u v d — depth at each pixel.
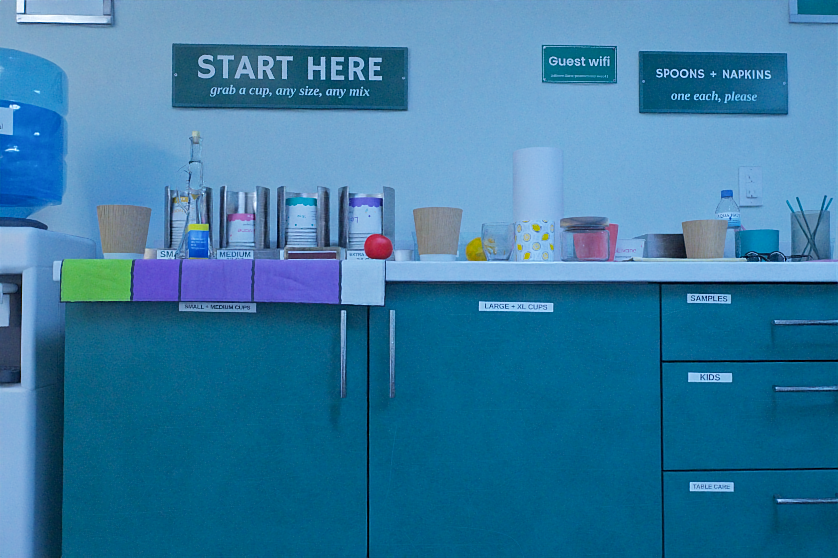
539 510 1.394
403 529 1.380
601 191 2.010
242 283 1.347
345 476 1.378
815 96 2.049
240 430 1.371
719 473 1.413
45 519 1.515
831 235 2.038
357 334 1.388
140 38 1.962
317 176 1.973
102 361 1.363
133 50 1.960
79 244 1.683
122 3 1.962
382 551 1.377
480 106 2.001
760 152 2.036
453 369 1.394
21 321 1.567
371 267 1.362
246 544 1.365
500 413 1.396
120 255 1.384
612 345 1.411
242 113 1.969
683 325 1.419
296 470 1.374
